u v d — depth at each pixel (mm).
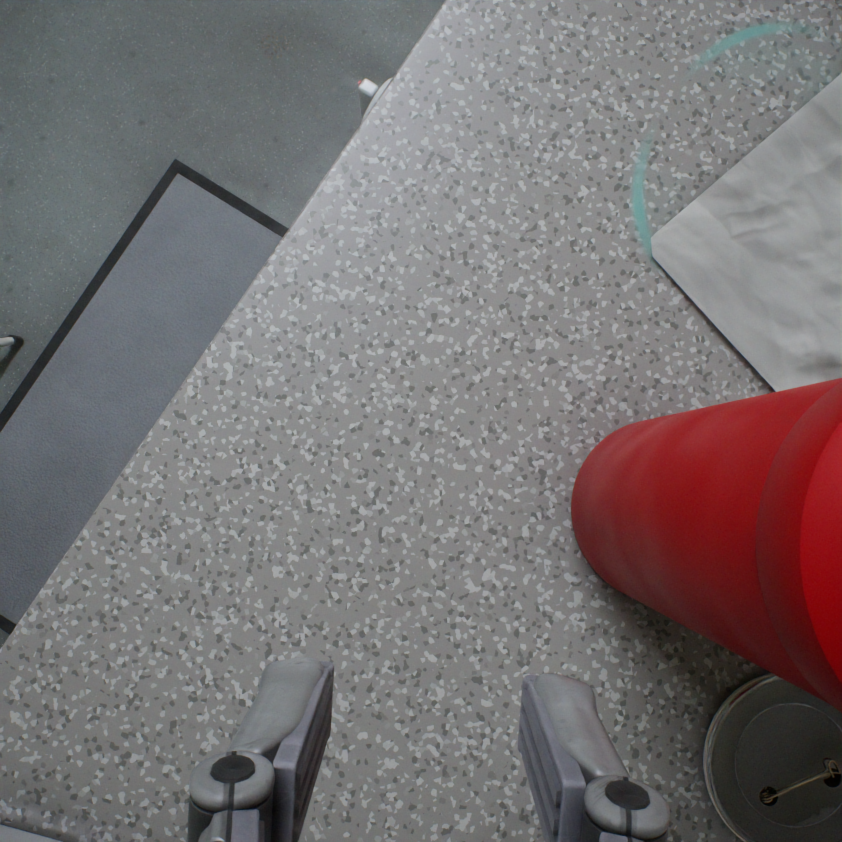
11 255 1234
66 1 1277
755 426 173
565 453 317
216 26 1282
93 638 304
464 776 304
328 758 303
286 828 110
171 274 1231
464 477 315
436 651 308
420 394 318
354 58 1284
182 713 303
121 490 310
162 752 301
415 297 322
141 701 303
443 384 319
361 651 307
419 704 306
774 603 143
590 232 327
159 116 1264
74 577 306
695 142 332
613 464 268
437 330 321
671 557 199
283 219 1254
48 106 1259
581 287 324
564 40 335
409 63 331
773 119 334
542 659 309
